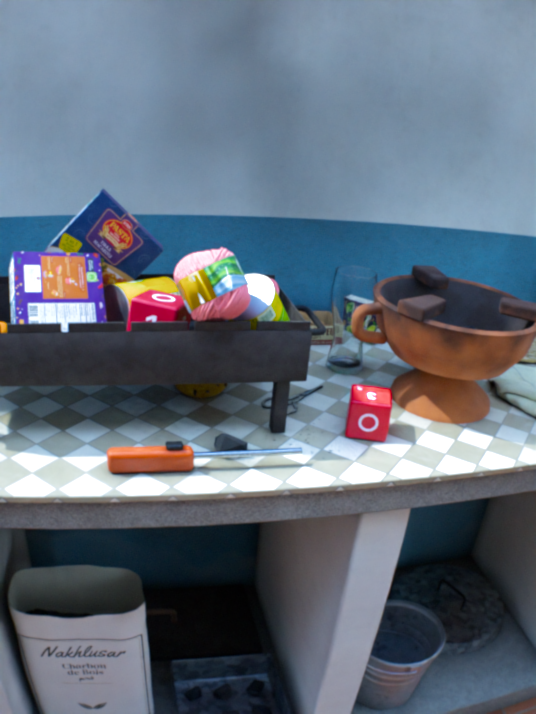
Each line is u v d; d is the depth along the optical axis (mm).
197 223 1201
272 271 1273
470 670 1334
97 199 891
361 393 922
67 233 899
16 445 820
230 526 1506
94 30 1006
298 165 1196
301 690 1165
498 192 1307
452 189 1282
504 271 1390
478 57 1172
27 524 748
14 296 810
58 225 1141
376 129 1197
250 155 1169
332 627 990
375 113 1183
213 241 1222
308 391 1043
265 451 829
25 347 776
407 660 1322
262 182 1195
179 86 1086
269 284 861
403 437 936
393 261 1320
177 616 1442
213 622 1436
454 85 1189
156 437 880
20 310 808
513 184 1307
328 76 1135
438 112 1207
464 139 1242
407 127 1208
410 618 1302
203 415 950
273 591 1388
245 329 834
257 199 1207
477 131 1240
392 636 1330
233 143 1153
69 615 1116
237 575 1577
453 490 876
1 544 1080
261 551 1502
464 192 1291
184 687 1253
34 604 1101
